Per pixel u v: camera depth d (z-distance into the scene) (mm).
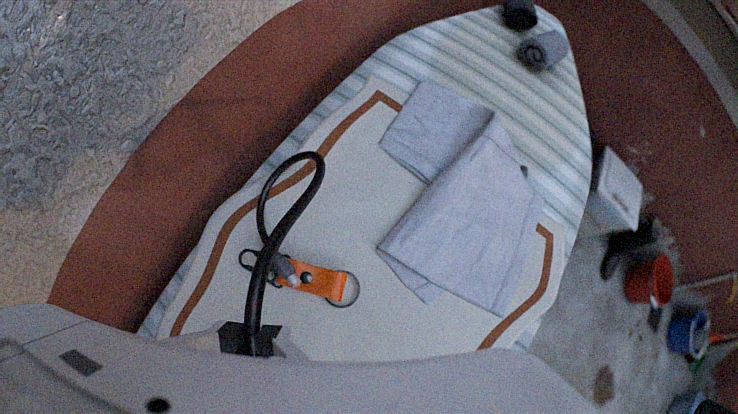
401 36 366
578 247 1144
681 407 620
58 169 110
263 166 297
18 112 65
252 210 280
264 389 56
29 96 68
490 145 272
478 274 260
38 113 80
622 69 607
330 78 362
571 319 1034
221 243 268
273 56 244
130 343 62
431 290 257
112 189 164
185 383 51
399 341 244
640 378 884
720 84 275
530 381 53
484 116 307
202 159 247
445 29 376
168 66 154
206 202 291
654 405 791
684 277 842
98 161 141
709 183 499
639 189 800
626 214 763
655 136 652
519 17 358
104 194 158
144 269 244
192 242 306
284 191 286
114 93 127
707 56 274
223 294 253
